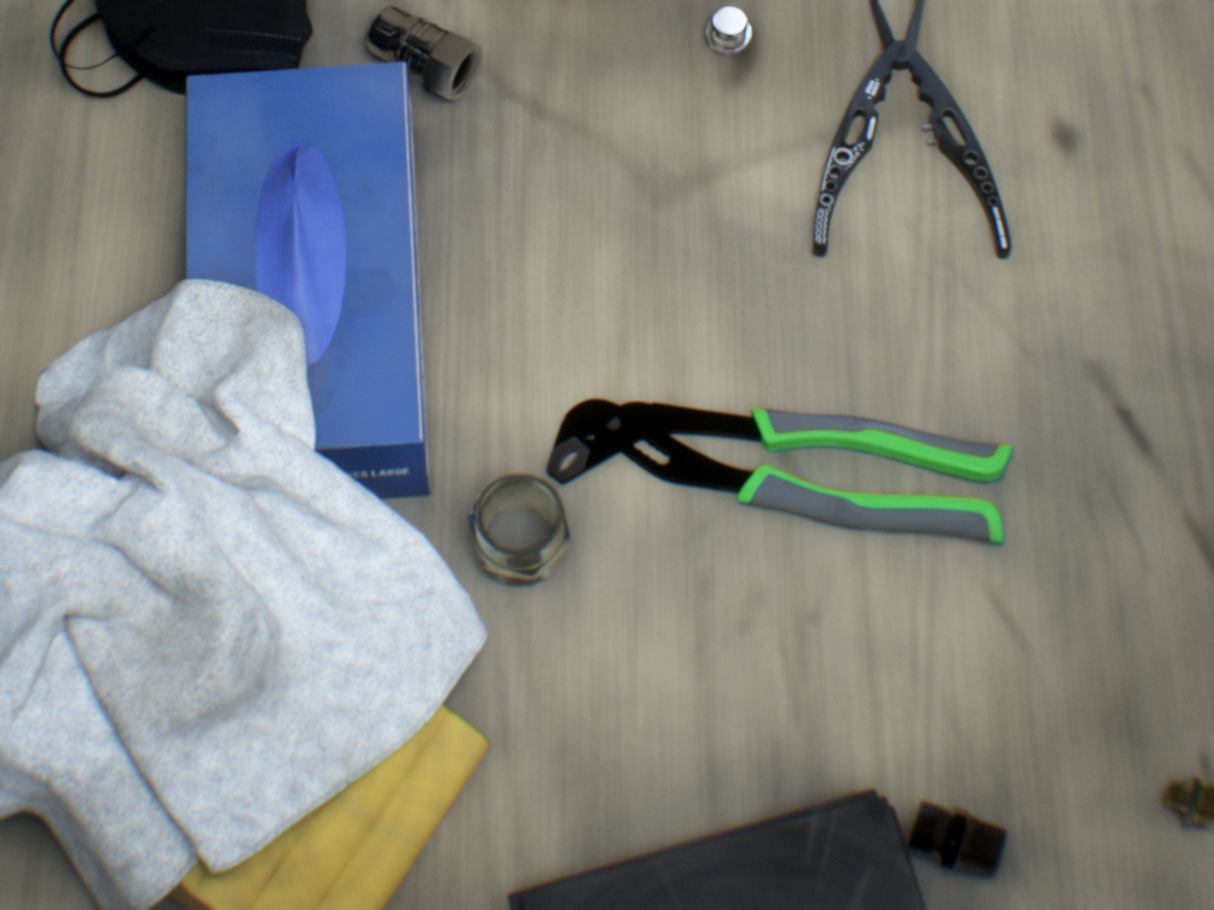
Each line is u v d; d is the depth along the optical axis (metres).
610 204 1.605
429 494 1.504
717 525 1.494
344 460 1.461
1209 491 1.501
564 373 1.545
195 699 1.328
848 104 1.640
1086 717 1.432
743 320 1.562
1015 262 1.580
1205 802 1.386
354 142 1.551
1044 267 1.578
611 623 1.464
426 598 1.426
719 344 1.554
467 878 1.391
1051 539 1.487
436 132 1.634
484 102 1.645
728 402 1.534
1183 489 1.502
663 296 1.571
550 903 1.353
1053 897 1.382
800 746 1.426
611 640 1.459
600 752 1.426
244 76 1.576
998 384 1.538
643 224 1.597
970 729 1.430
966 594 1.470
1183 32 1.665
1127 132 1.627
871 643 1.456
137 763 1.326
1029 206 1.600
